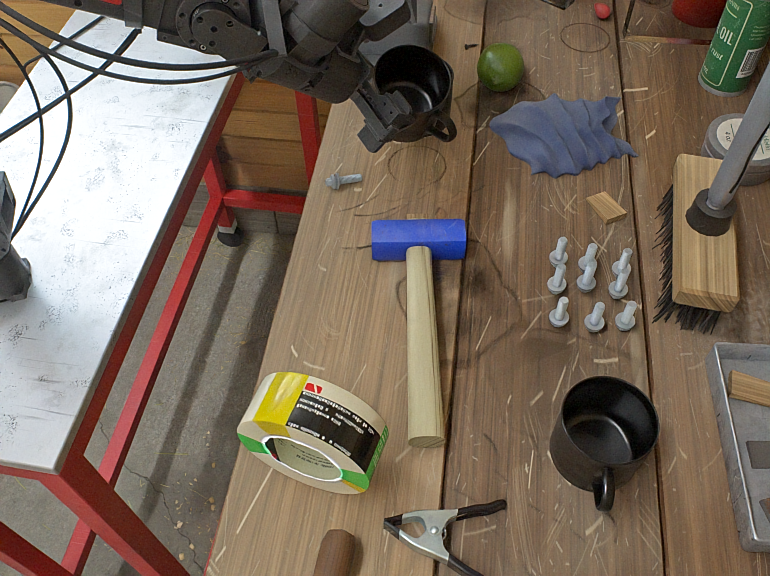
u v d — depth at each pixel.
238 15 0.578
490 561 0.627
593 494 0.661
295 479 0.671
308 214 0.870
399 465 0.681
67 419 0.719
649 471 0.673
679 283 0.710
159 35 0.581
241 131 1.727
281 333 0.770
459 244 0.797
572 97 0.990
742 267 0.813
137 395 1.507
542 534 0.640
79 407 0.727
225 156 1.803
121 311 0.796
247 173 1.843
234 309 1.886
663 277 0.806
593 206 0.866
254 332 1.843
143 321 1.868
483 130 0.953
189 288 1.693
